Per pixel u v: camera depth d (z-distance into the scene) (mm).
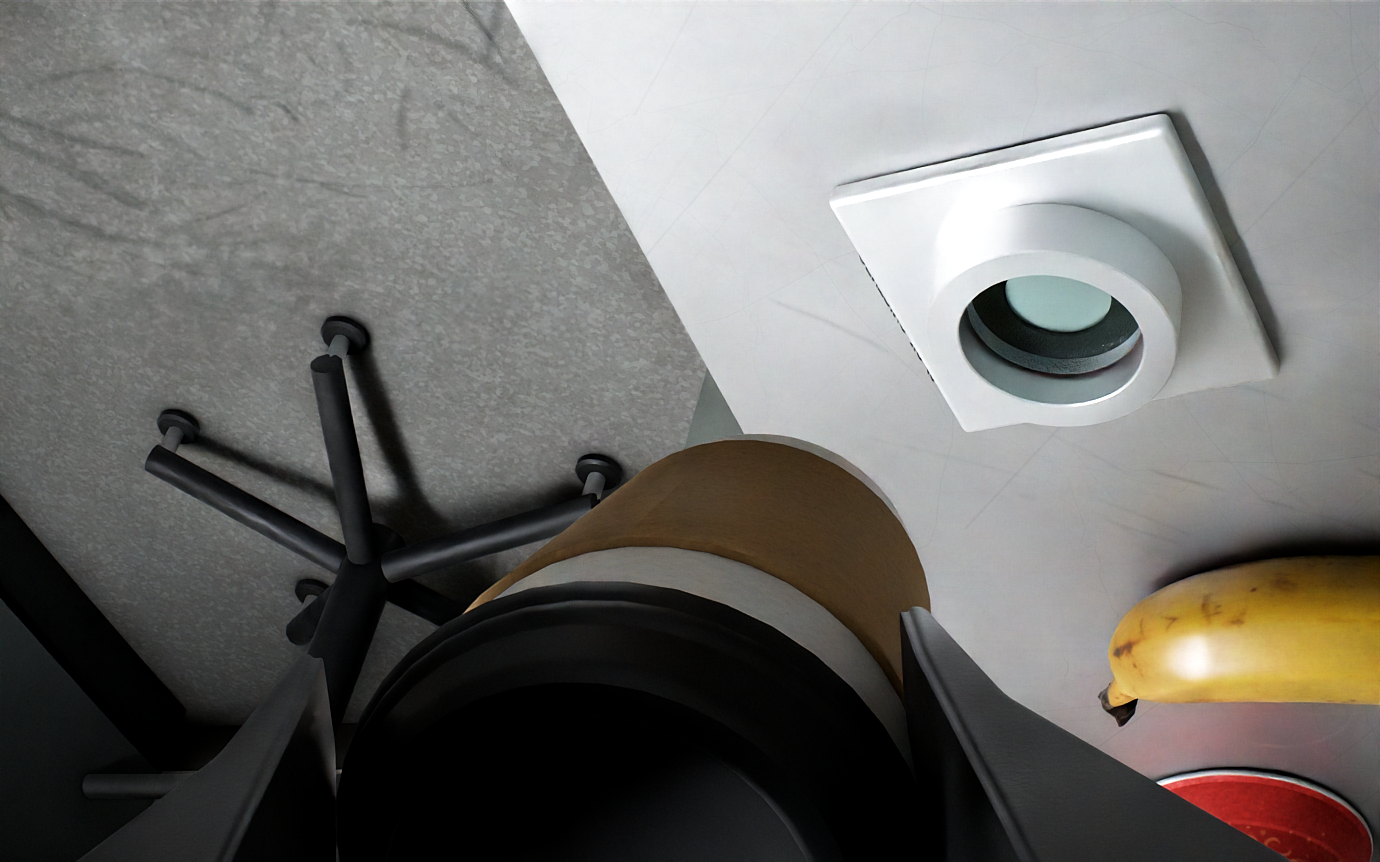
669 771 229
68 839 2296
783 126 506
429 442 2057
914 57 484
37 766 2271
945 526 592
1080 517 578
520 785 233
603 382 1943
